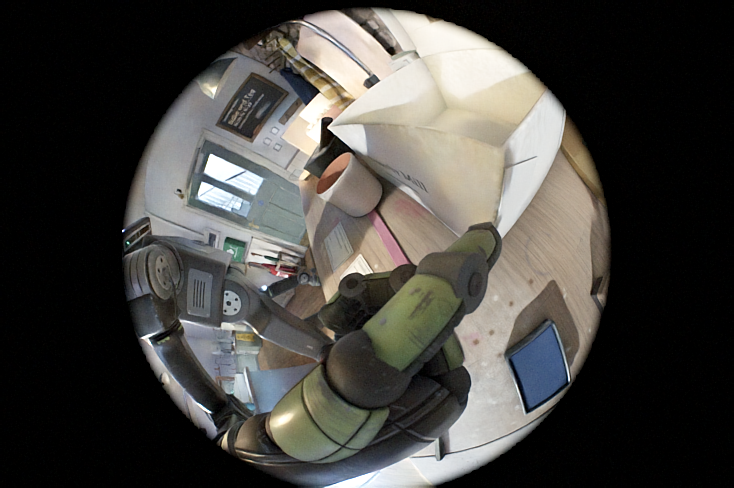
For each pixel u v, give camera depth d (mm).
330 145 275
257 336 3254
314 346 433
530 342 51
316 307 1730
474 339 94
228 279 237
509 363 56
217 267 200
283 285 624
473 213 64
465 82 85
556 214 58
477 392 68
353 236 238
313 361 1504
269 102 712
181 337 74
